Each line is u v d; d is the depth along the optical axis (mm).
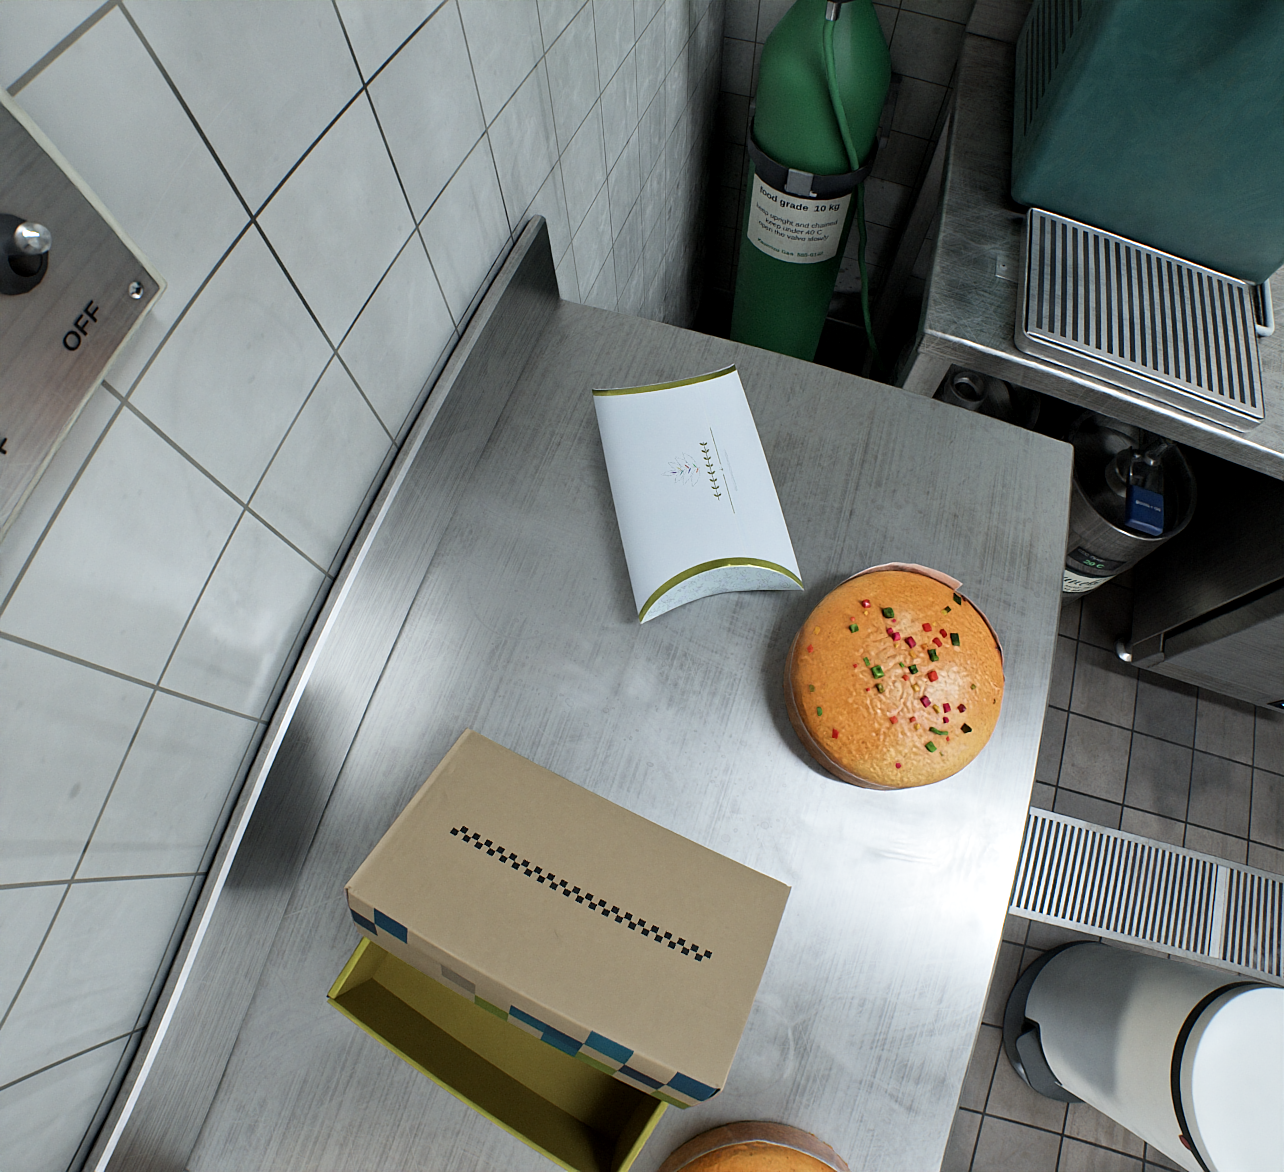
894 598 454
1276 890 1096
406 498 467
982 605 512
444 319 475
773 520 508
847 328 1461
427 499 499
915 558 528
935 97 928
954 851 447
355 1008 373
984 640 447
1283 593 821
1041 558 524
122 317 199
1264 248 570
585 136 601
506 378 570
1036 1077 961
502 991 328
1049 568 521
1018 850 445
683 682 498
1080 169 585
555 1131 361
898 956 423
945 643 437
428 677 504
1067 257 611
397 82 333
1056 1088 989
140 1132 325
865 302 1115
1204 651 989
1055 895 1124
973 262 640
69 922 270
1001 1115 990
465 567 535
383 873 352
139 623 281
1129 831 1158
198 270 257
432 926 337
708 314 1575
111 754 280
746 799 467
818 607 469
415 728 490
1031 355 597
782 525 512
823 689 439
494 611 521
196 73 220
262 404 325
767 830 459
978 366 623
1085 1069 853
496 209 492
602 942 350
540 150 525
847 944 428
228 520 325
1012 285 629
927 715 422
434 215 417
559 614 519
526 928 347
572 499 553
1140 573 1224
